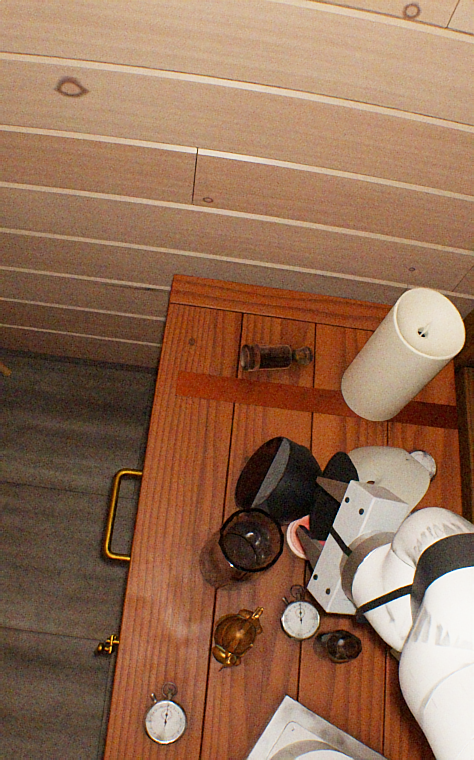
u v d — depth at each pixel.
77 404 1.377
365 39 0.605
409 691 0.378
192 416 0.872
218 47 0.632
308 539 0.656
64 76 0.680
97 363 1.426
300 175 0.808
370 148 0.750
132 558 0.779
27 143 0.787
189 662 0.733
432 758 0.715
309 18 0.589
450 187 0.798
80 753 1.079
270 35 0.612
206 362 0.911
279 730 0.695
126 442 1.355
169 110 0.721
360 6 0.570
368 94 0.672
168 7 0.589
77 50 0.645
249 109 0.710
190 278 0.968
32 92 0.705
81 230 0.962
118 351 1.367
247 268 1.025
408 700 0.381
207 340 0.926
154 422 0.861
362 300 1.084
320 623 0.764
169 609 0.758
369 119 0.706
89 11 0.598
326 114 0.706
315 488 0.745
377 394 0.830
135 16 0.602
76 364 1.418
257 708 0.719
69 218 0.935
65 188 0.869
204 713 0.713
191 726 0.701
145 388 1.415
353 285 1.043
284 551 0.808
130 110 0.725
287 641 0.759
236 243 0.963
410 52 0.613
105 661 1.158
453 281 1.001
